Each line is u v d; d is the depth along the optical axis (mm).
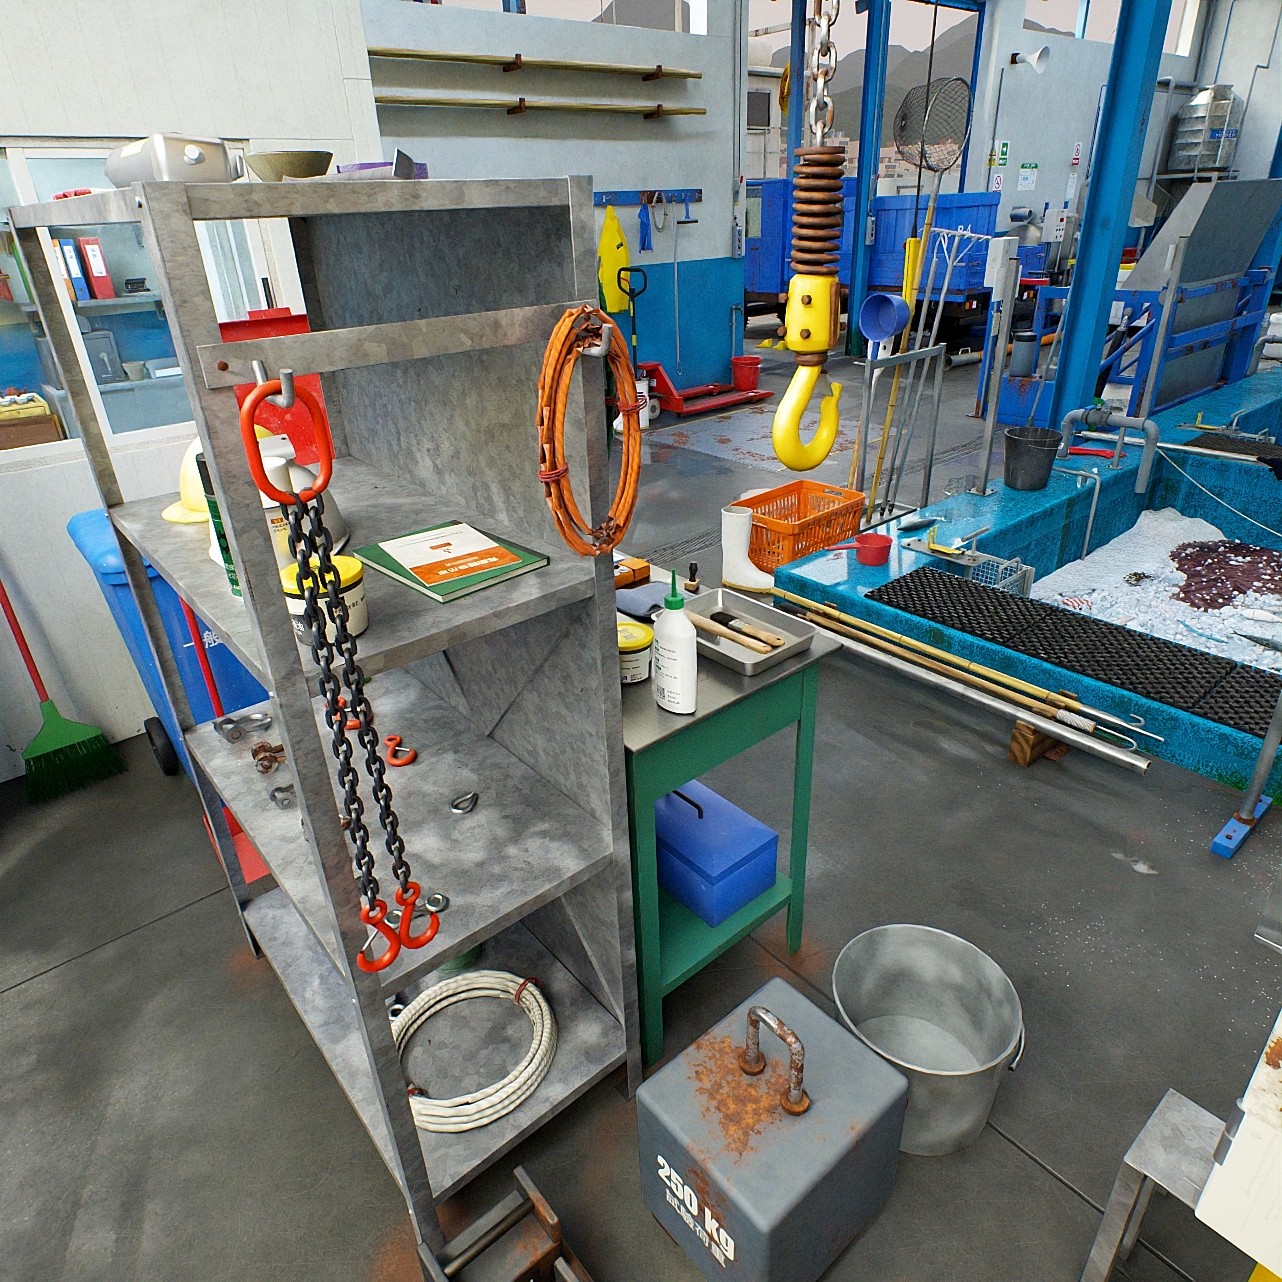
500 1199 1602
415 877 1433
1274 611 4187
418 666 2013
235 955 2158
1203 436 5488
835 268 843
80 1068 1884
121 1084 1845
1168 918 2156
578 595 1236
